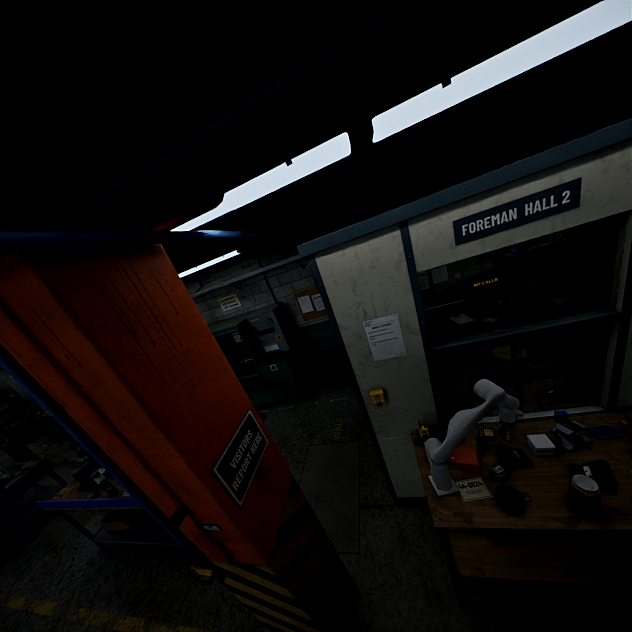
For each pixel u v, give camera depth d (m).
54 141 0.486
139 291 0.722
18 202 0.510
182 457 0.726
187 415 0.772
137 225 0.772
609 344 1.227
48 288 0.525
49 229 0.550
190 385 0.813
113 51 0.374
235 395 1.019
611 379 1.268
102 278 0.632
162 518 0.788
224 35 0.399
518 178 0.957
